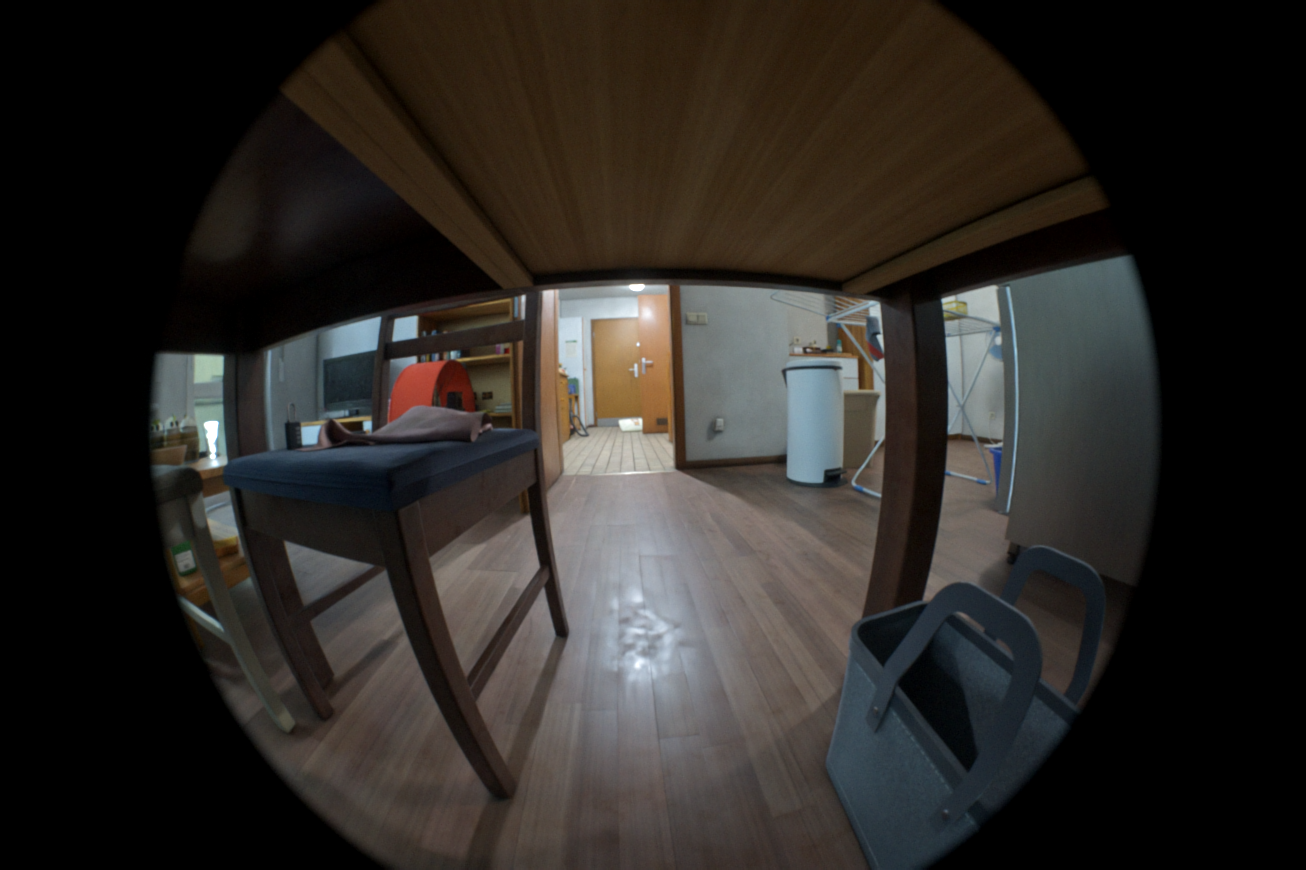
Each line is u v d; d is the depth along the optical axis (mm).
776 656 586
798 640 625
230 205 95
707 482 2085
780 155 153
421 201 149
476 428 423
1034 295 524
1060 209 85
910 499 369
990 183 114
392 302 328
